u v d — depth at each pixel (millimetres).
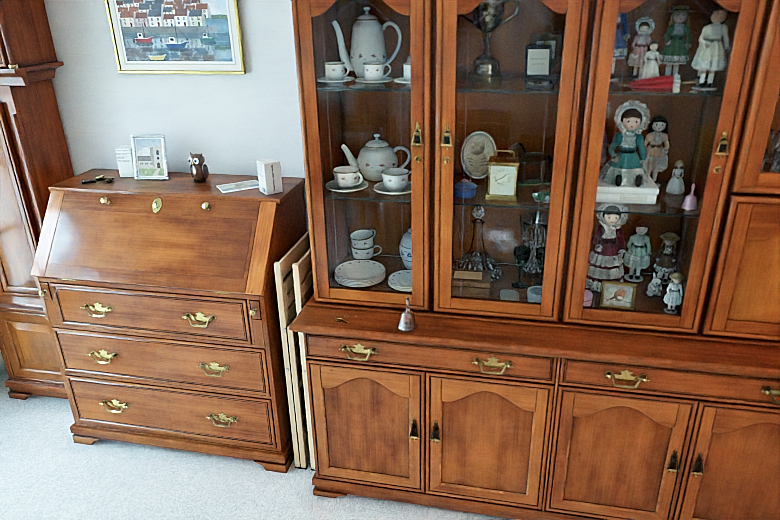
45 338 2676
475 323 1931
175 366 2291
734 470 1858
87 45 2365
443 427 2023
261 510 2208
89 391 2438
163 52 2291
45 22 2320
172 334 2231
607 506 2006
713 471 1875
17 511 2225
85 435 2537
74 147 2558
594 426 1900
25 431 2632
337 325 1936
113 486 2329
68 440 2574
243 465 2419
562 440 1937
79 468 2421
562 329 1888
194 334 2213
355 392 2041
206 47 2249
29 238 2471
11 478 2377
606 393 1836
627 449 1908
